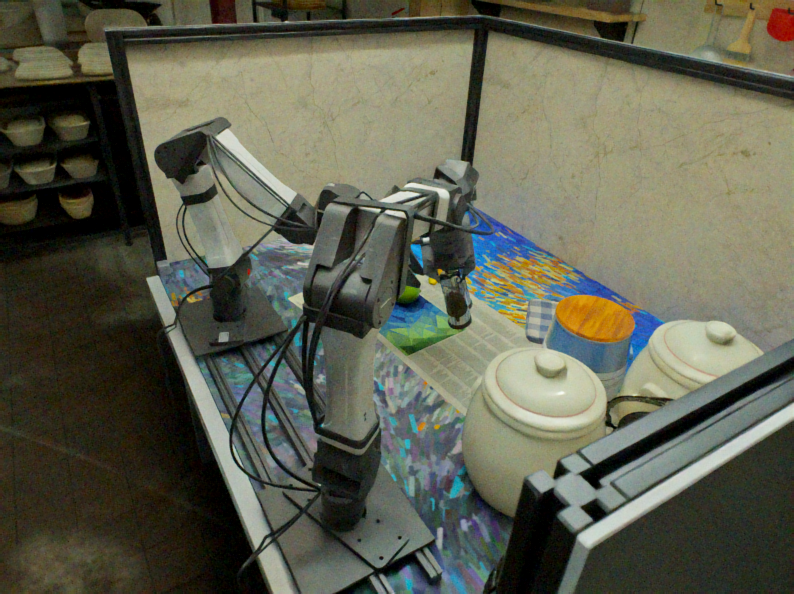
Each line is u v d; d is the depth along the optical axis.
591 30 2.283
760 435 0.252
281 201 1.011
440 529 0.838
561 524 0.213
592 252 1.459
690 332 0.899
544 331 1.248
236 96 1.354
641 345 1.240
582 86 1.359
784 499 0.347
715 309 1.201
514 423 0.765
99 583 1.485
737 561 0.369
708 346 0.868
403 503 0.843
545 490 0.223
